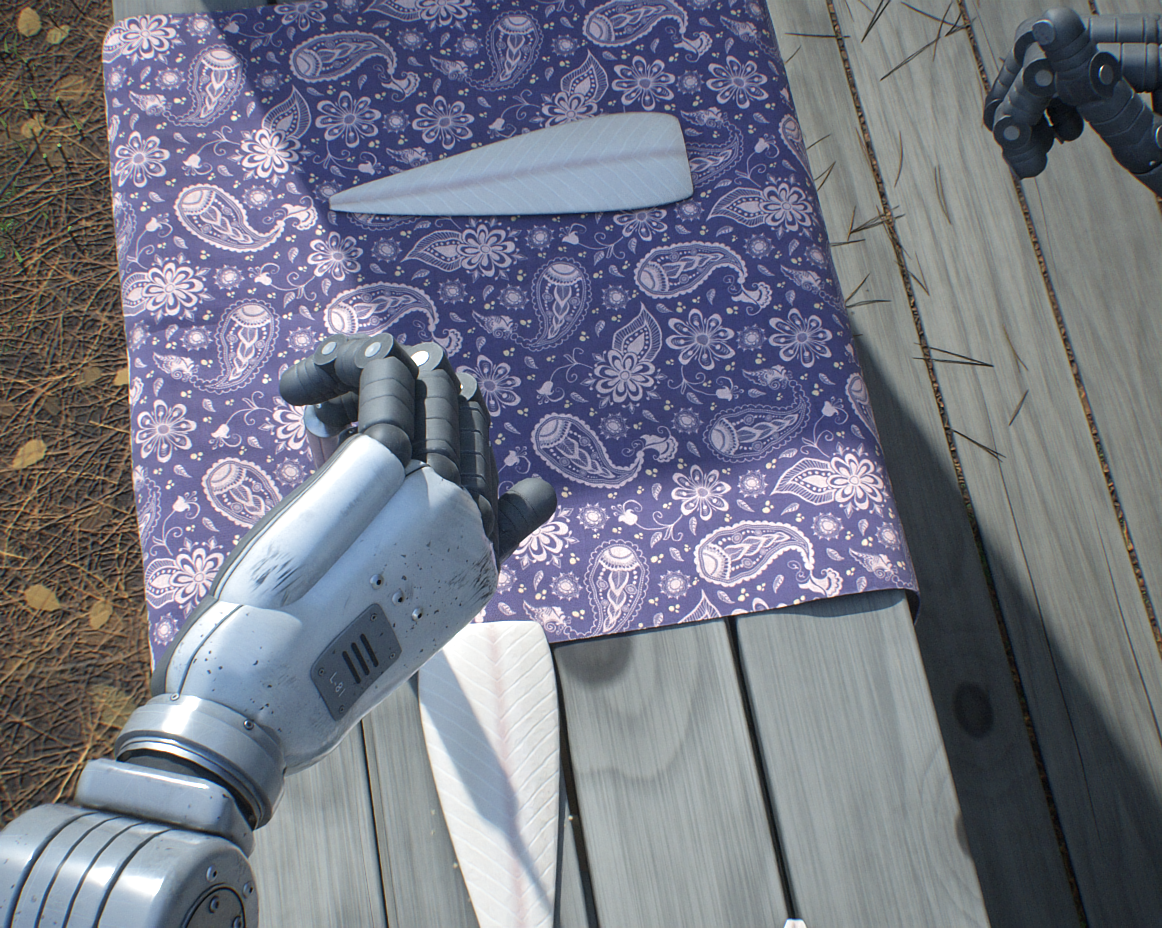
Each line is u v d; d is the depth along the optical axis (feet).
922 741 3.233
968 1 6.582
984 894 5.302
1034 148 3.320
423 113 3.711
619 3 3.841
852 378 3.510
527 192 3.610
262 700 2.316
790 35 6.491
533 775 3.147
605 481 3.403
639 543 3.357
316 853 3.116
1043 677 5.573
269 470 3.387
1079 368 6.006
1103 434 5.910
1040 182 6.286
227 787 2.271
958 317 6.062
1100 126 3.171
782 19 6.518
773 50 3.824
